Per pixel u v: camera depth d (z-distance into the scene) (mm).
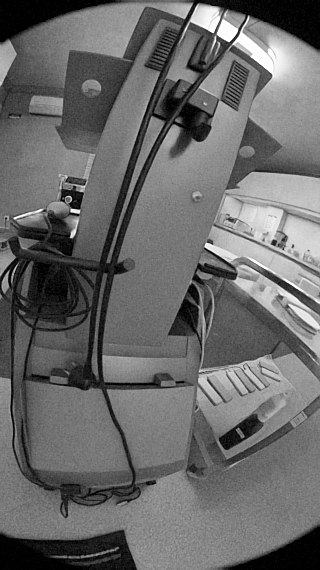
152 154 150
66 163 2240
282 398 513
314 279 1692
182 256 280
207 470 442
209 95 141
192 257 284
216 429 573
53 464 206
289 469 512
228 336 1672
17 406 235
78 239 230
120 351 335
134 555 168
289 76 570
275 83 735
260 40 349
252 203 3204
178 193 231
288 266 2051
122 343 337
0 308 1029
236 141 204
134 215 233
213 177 228
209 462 451
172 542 229
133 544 210
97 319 298
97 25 423
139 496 401
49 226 196
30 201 2329
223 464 396
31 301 215
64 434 233
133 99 152
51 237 203
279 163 2281
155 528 282
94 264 185
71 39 551
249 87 154
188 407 329
